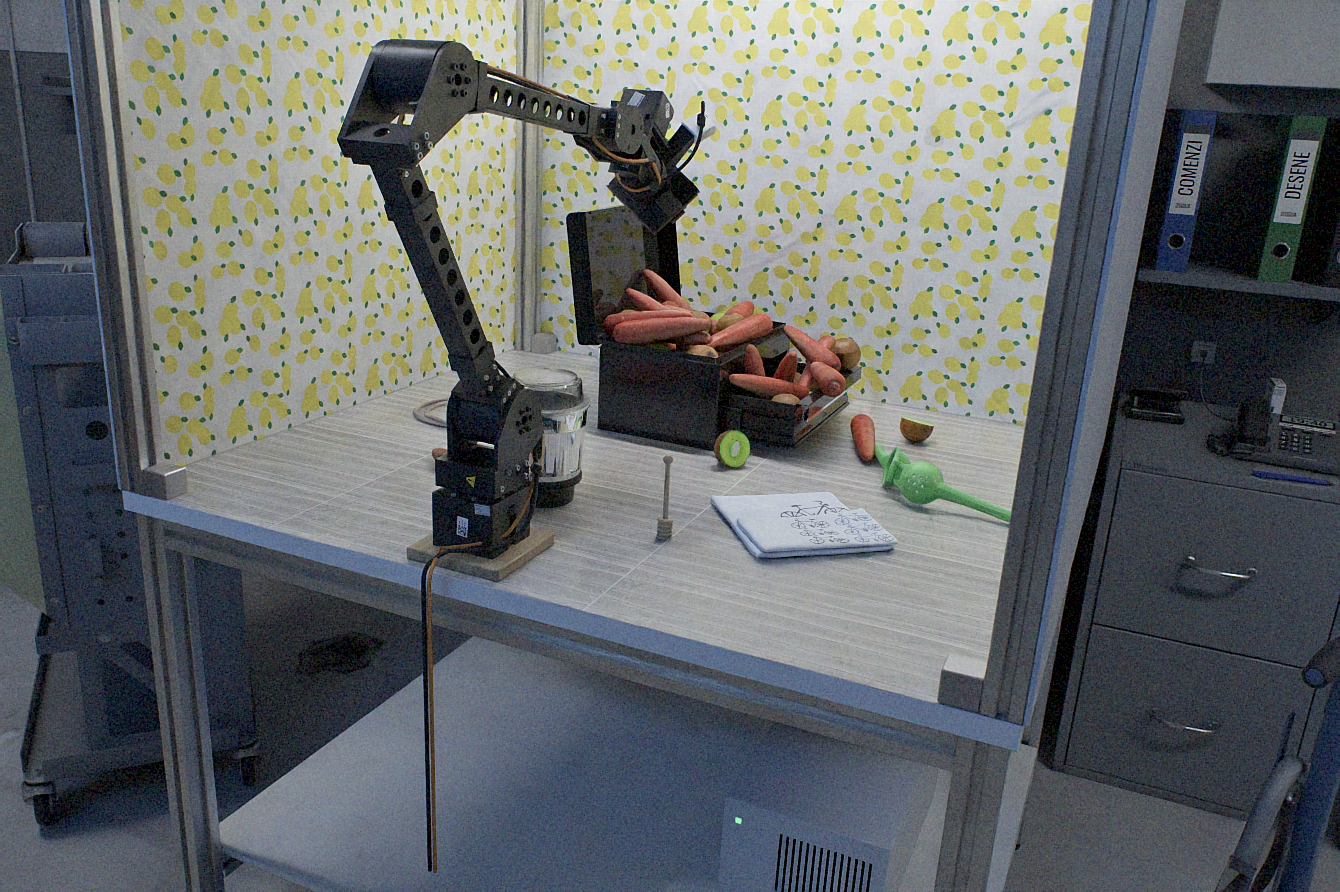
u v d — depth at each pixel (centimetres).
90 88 129.7
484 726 201.0
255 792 217.0
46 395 181.7
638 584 125.8
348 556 131.4
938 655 113.3
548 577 126.4
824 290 202.6
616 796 183.3
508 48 208.9
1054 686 271.4
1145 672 223.4
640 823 177.0
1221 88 238.7
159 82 139.9
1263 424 216.0
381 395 192.1
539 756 193.0
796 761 167.5
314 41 163.0
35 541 187.7
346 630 281.0
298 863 164.3
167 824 206.7
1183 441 226.0
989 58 180.3
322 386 177.8
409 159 101.8
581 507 147.4
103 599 195.6
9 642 267.2
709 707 210.9
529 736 198.7
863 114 191.2
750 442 177.9
